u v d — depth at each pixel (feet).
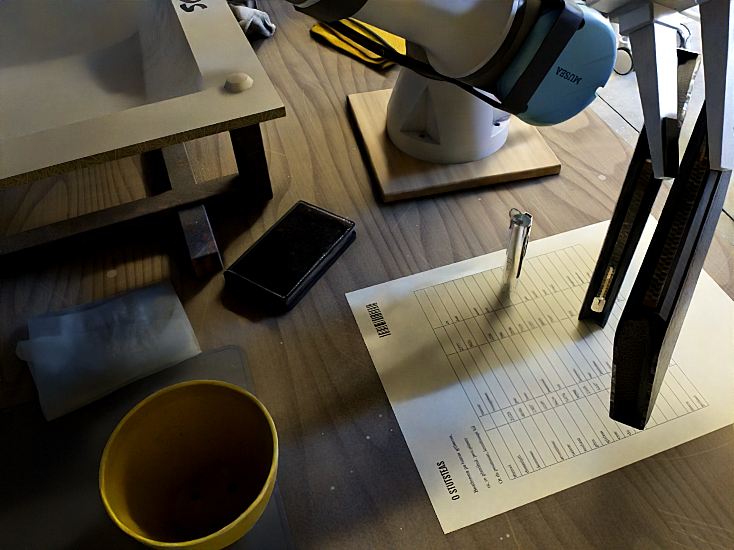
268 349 1.583
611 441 1.375
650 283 0.923
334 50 2.629
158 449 1.269
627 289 1.675
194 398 1.263
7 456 1.389
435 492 1.313
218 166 2.108
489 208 1.916
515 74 1.376
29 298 1.729
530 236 1.827
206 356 1.564
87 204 1.999
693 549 1.208
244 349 1.585
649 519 1.254
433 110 1.920
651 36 1.075
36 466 1.371
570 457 1.354
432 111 1.928
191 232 1.770
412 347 1.571
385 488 1.324
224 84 1.469
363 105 2.261
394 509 1.292
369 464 1.362
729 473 1.312
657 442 1.369
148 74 1.889
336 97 2.375
